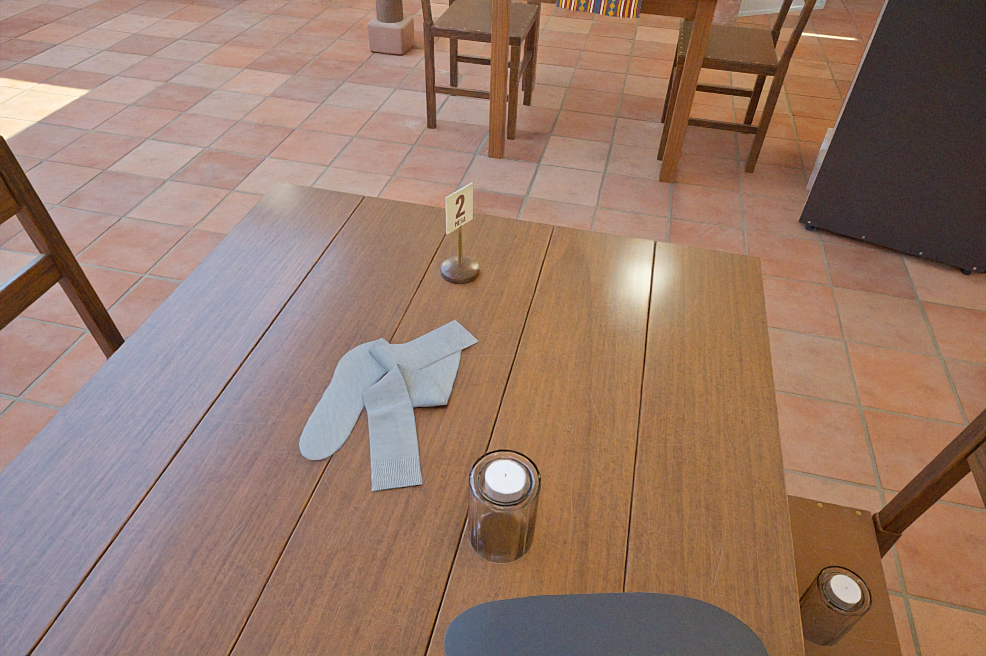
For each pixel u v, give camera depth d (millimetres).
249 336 887
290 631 603
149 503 695
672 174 2690
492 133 2752
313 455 745
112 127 2918
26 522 674
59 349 1899
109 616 607
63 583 629
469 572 651
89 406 789
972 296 2229
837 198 2341
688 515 707
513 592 637
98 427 766
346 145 2873
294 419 785
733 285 1006
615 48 3862
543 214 2514
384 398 802
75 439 753
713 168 2829
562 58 3716
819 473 1668
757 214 2567
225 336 886
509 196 2604
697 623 533
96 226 2355
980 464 857
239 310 925
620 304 964
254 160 2743
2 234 2300
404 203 1146
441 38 3886
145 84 3266
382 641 599
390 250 1043
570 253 1053
